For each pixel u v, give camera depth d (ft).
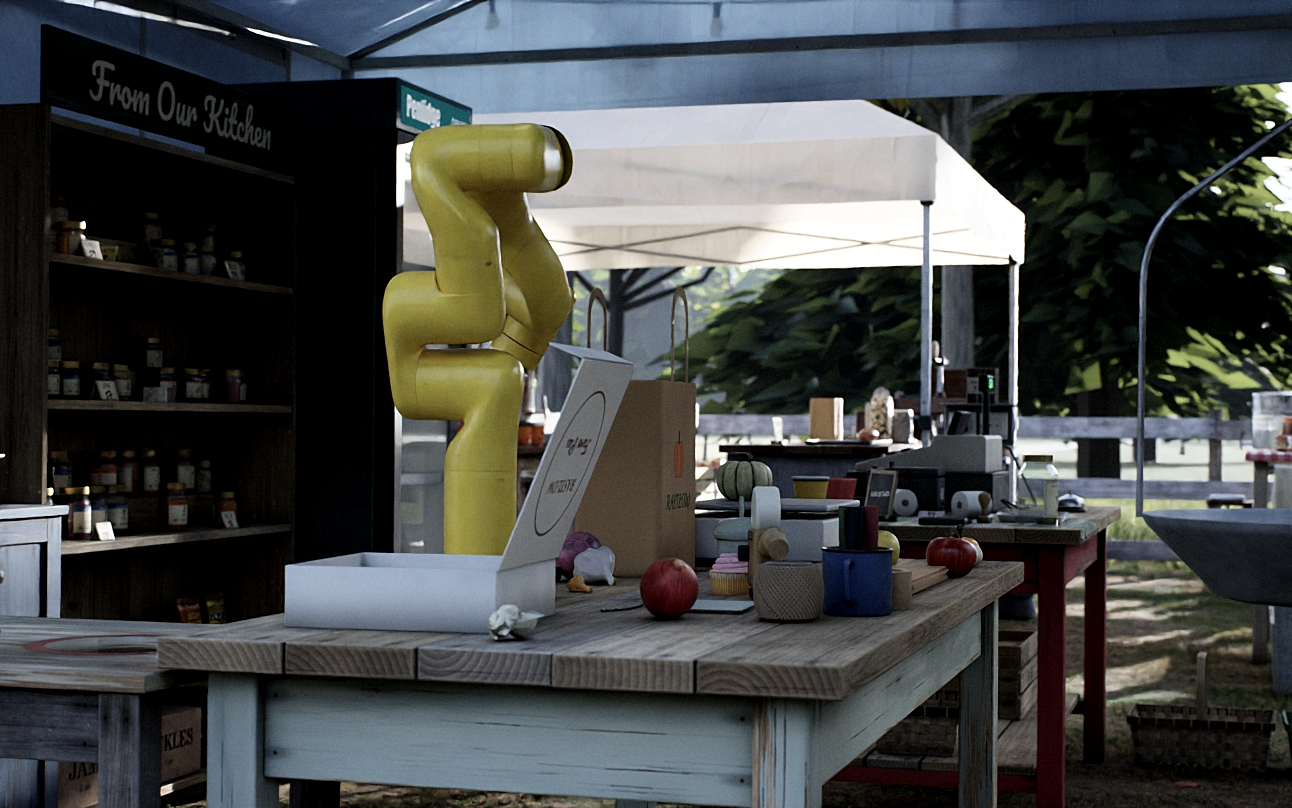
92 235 17.926
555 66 22.697
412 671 6.963
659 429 10.216
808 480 16.207
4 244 15.485
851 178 25.673
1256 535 7.053
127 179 18.477
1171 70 20.785
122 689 7.197
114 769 7.221
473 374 8.669
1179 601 38.635
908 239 35.226
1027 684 18.767
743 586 9.224
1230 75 20.618
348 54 23.355
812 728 6.712
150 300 18.874
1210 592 40.705
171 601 19.273
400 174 19.397
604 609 8.310
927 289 25.442
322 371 19.528
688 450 10.713
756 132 26.407
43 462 15.386
